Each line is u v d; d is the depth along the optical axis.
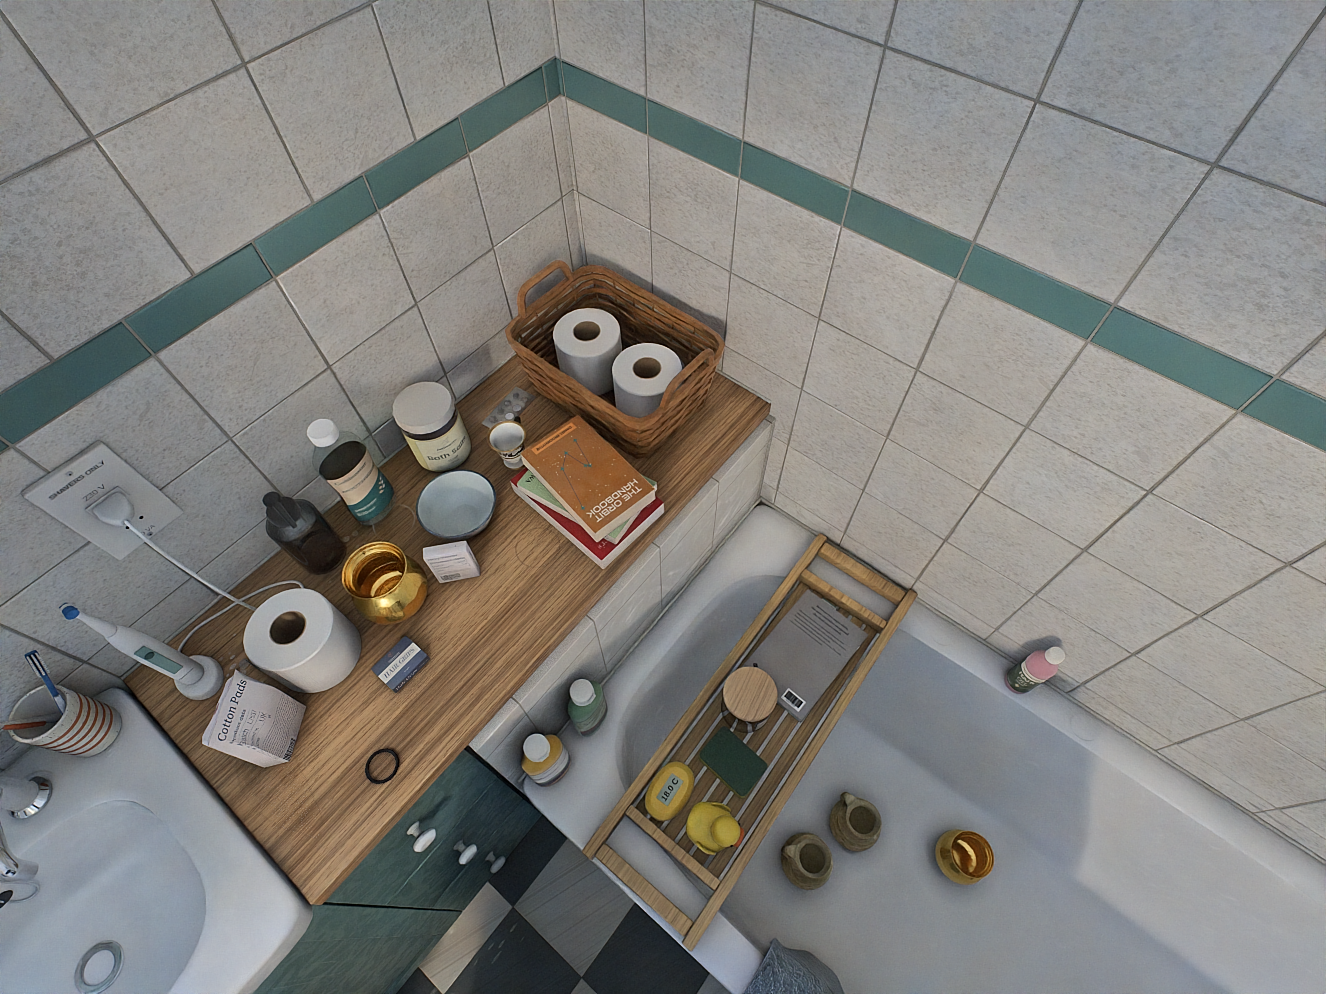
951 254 0.773
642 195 1.028
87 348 0.689
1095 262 0.680
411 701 0.918
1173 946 1.341
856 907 1.398
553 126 1.017
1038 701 1.196
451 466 1.088
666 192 0.992
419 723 0.903
